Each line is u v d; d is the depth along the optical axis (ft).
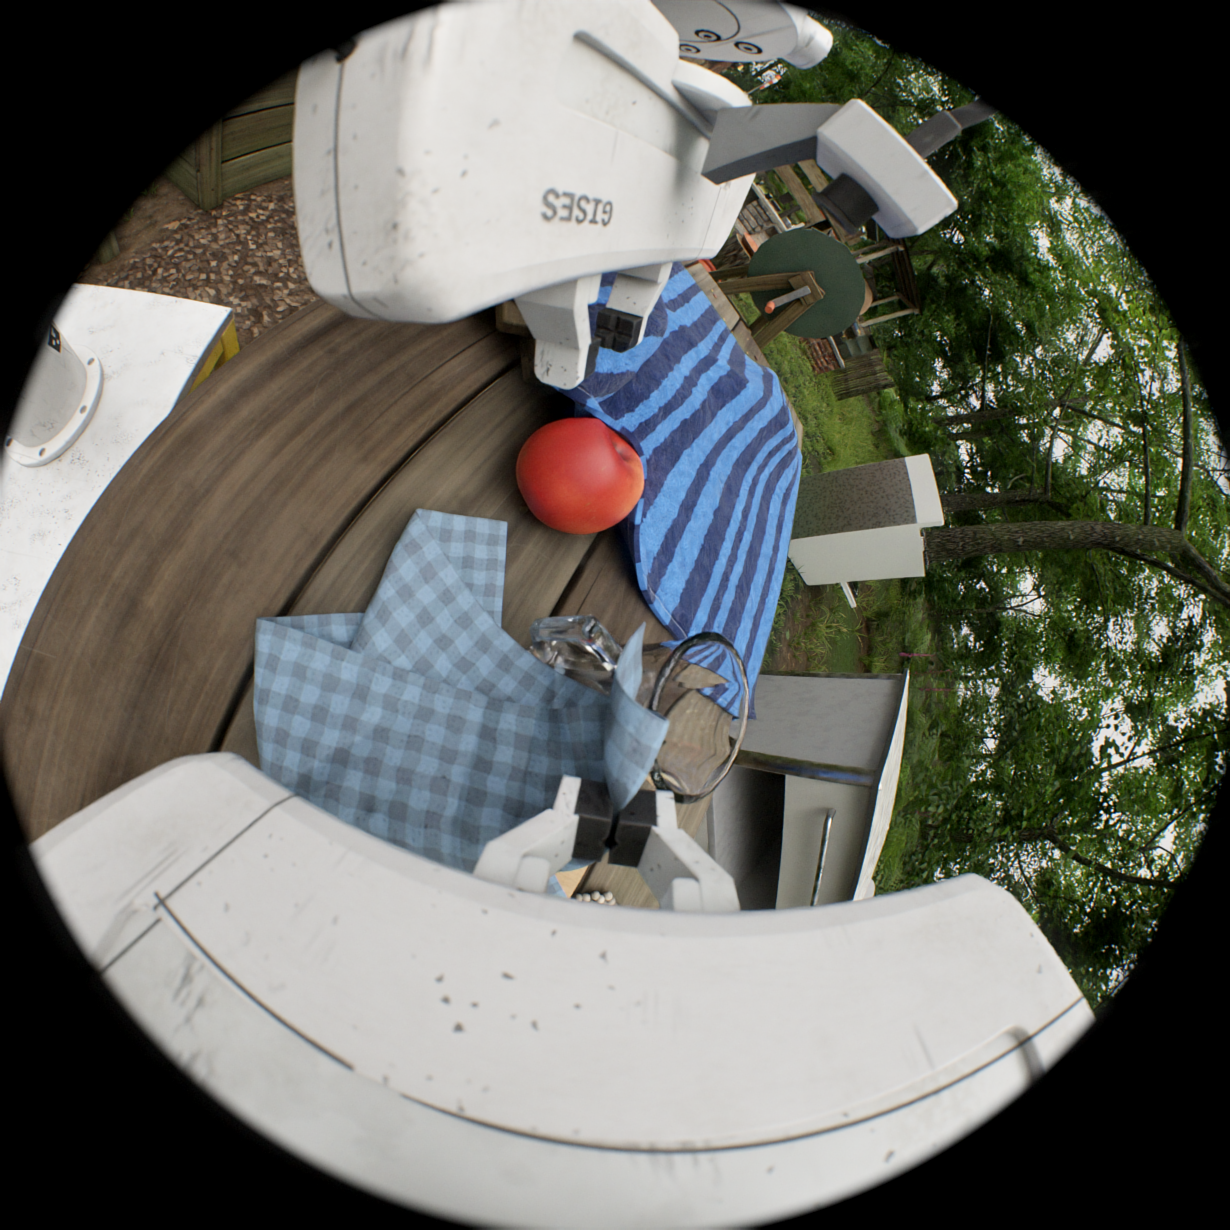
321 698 0.354
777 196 23.600
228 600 0.322
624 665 0.333
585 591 0.752
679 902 0.183
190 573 0.279
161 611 0.245
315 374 0.384
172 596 0.258
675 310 1.033
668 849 0.238
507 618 0.636
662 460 0.904
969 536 13.985
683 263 1.171
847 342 11.065
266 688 0.316
